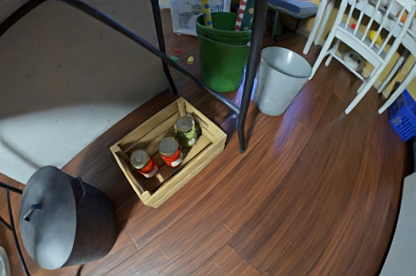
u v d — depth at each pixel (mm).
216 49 638
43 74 357
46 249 227
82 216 340
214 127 575
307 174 608
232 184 607
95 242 366
